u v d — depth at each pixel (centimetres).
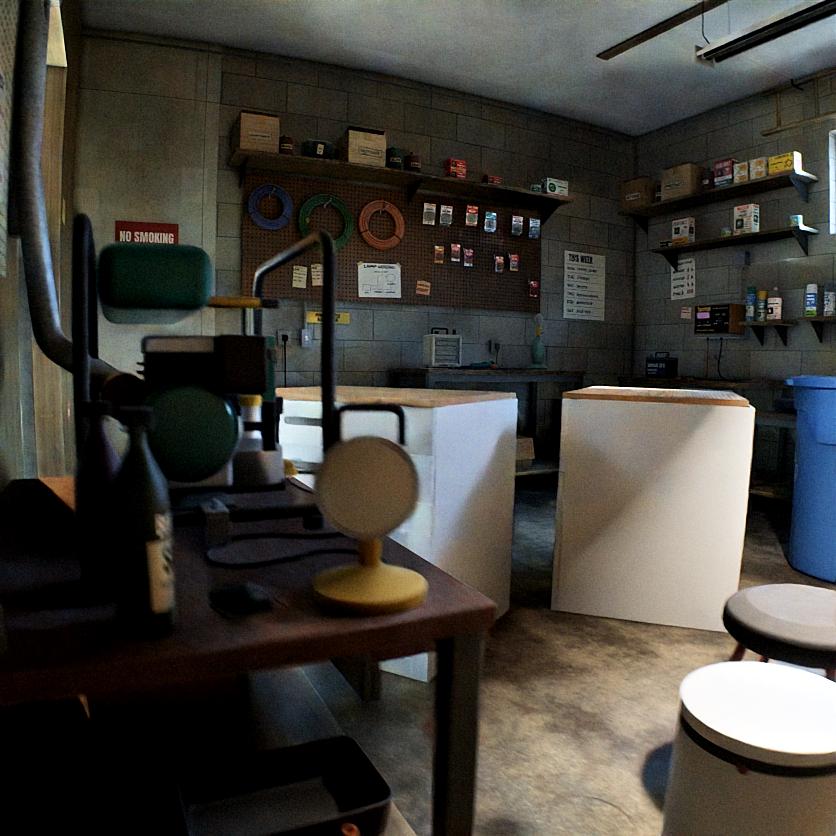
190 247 91.4
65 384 290.8
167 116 347.6
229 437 99.1
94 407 65.9
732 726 73.7
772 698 78.9
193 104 353.1
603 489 214.5
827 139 354.0
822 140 357.1
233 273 375.8
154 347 98.3
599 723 150.2
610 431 211.8
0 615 55.3
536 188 436.9
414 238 422.8
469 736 71.0
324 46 361.6
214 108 358.8
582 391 229.6
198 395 96.2
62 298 277.9
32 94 117.1
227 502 96.4
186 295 91.0
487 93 430.8
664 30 323.9
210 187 363.8
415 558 85.2
